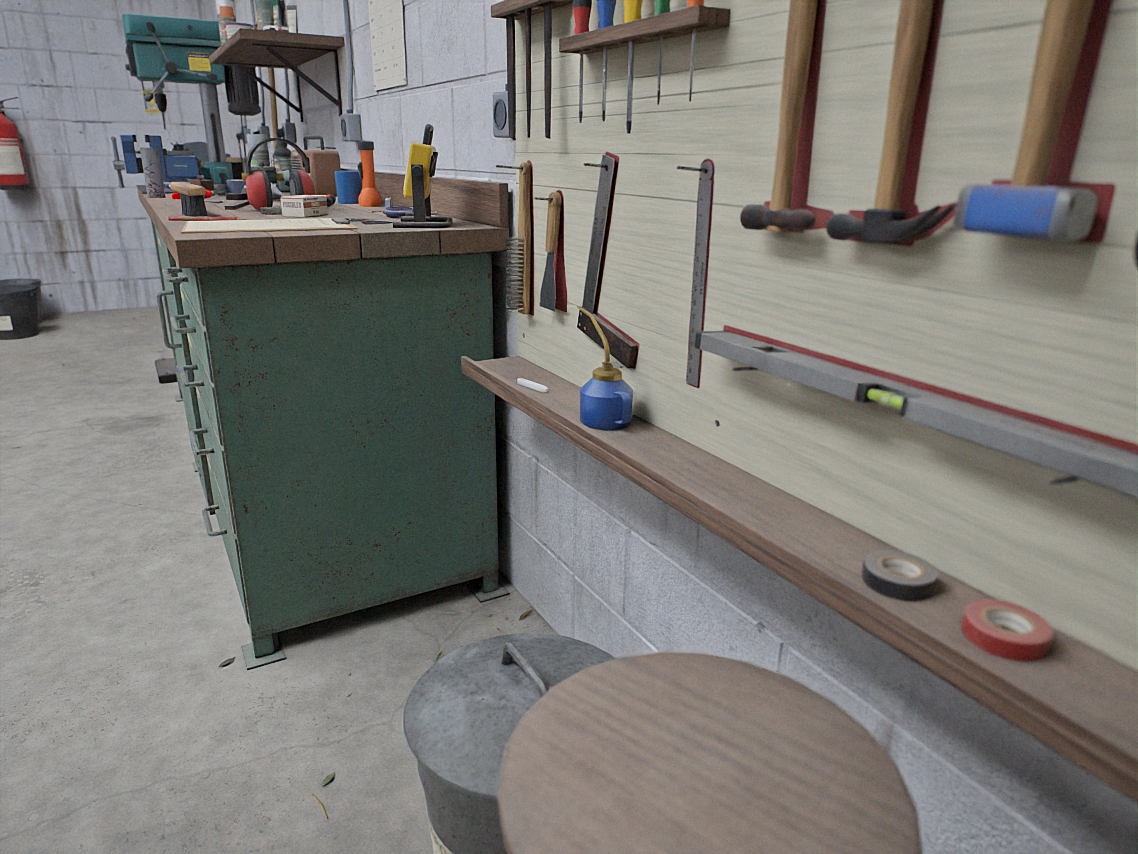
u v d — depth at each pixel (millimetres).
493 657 1065
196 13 4958
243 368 1463
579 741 618
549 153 1380
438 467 1735
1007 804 819
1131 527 635
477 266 1639
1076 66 595
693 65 972
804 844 528
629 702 662
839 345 872
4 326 4335
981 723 828
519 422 1763
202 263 1352
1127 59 586
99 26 4731
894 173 745
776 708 658
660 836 533
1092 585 670
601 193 1237
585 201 1299
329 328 1521
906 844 529
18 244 4849
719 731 630
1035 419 690
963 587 772
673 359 1151
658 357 1184
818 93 843
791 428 959
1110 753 551
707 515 924
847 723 641
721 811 554
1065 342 658
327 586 1685
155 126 5027
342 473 1625
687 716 647
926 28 705
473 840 917
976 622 681
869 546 850
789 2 858
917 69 715
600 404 1183
